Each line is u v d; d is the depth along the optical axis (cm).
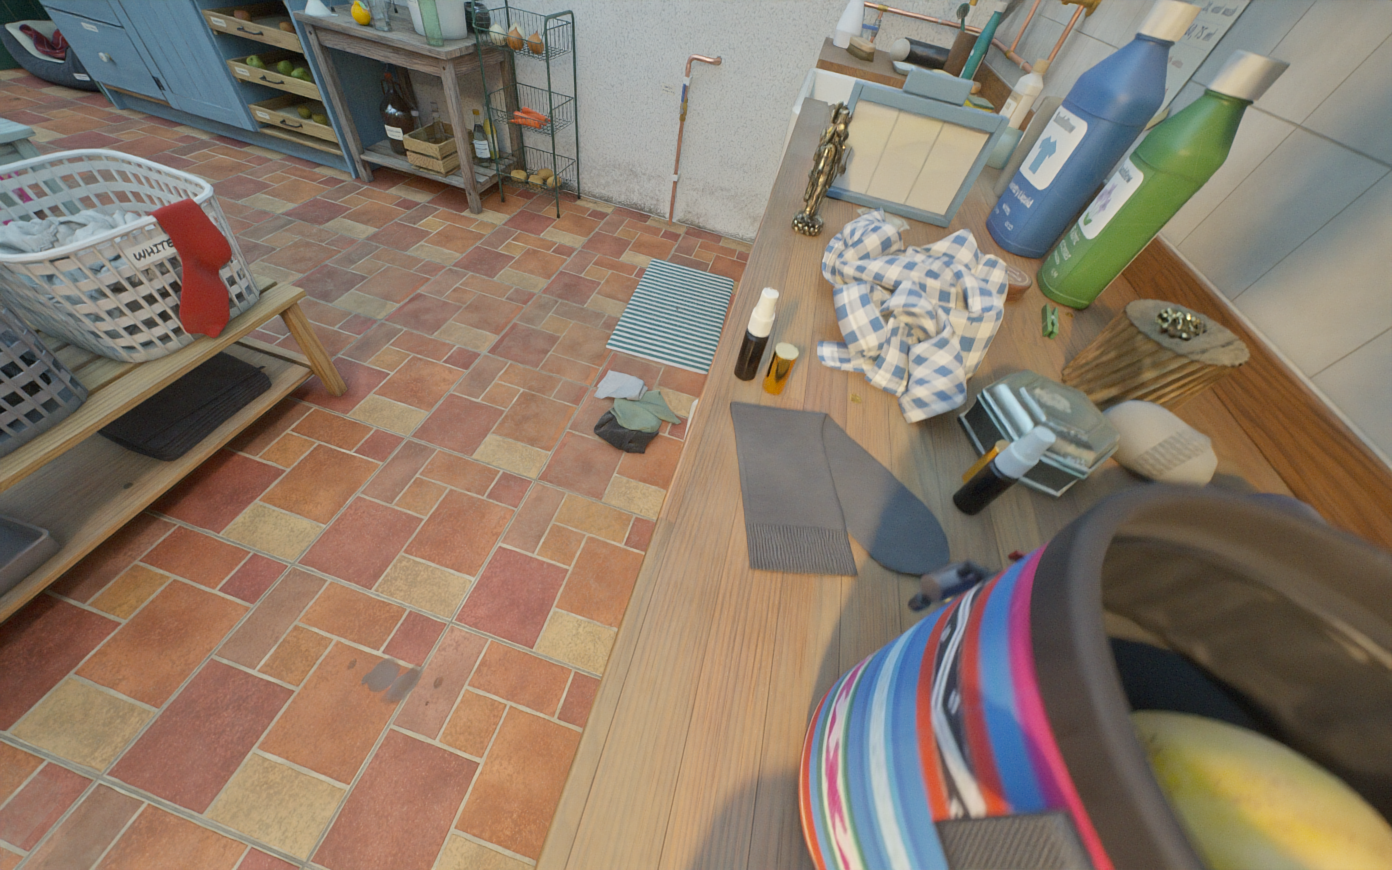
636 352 182.9
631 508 137.6
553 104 236.7
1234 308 54.9
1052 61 116.9
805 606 29.7
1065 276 60.6
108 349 98.1
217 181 220.2
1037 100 118.7
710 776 23.2
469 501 131.4
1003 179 96.3
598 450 149.7
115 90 248.3
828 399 43.1
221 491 122.7
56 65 251.9
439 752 94.2
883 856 14.4
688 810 22.2
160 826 81.8
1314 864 10.2
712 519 32.8
